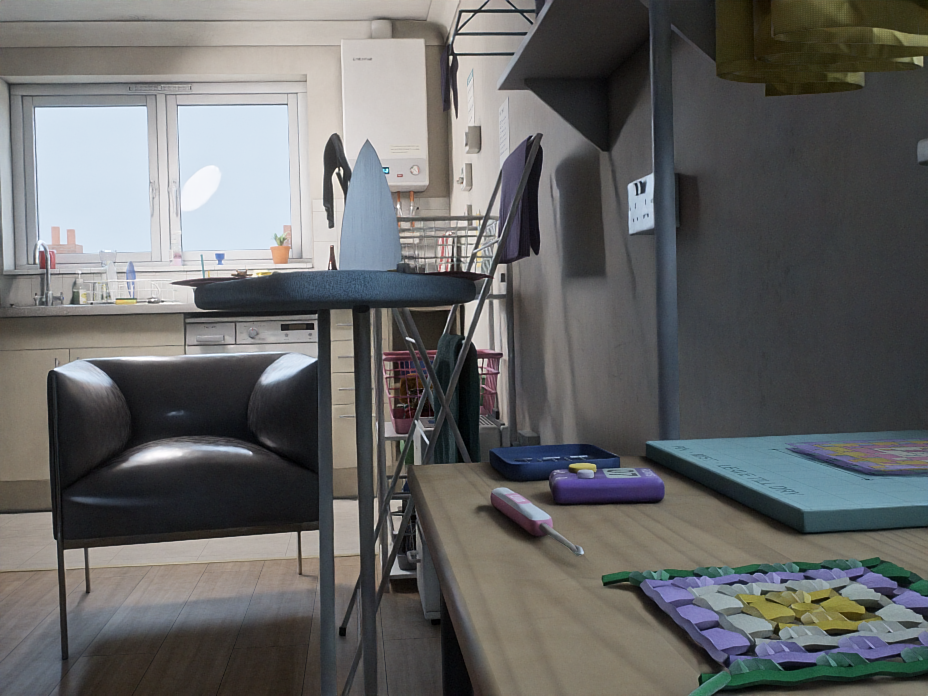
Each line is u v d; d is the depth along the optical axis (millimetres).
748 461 625
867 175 991
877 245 976
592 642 330
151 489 2590
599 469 597
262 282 992
